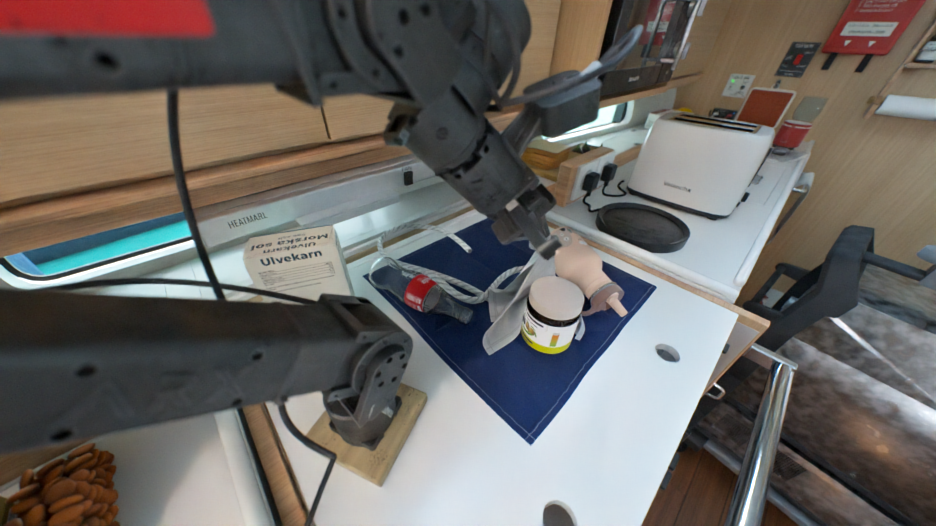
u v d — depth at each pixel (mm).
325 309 235
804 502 858
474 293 482
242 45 108
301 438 250
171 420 146
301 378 195
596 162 711
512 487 281
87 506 233
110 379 121
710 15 1146
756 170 629
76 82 86
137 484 277
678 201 719
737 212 729
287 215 395
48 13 78
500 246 595
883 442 681
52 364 107
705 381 371
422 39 144
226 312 172
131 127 291
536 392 355
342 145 437
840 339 686
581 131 1208
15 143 251
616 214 677
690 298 488
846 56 1101
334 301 245
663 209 735
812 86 1186
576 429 324
